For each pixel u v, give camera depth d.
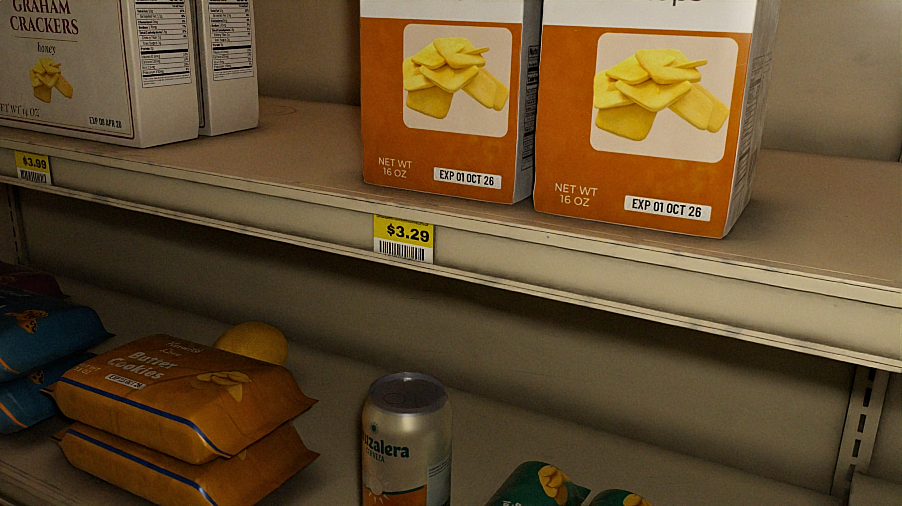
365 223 0.487
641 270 0.406
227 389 0.662
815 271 0.364
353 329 0.967
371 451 0.555
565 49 0.417
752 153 0.451
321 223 0.504
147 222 1.103
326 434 0.800
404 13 0.461
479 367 0.888
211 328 1.043
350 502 0.694
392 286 0.919
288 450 0.715
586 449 0.784
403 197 0.478
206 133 0.661
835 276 0.357
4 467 0.733
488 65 0.446
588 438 0.804
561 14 0.413
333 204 0.488
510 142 0.453
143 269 1.135
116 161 0.578
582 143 0.426
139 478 0.670
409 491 0.553
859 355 0.360
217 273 1.060
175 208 0.568
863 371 0.680
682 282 0.397
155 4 0.588
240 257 1.030
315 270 0.972
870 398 0.683
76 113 0.629
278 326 1.030
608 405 0.820
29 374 0.796
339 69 0.874
